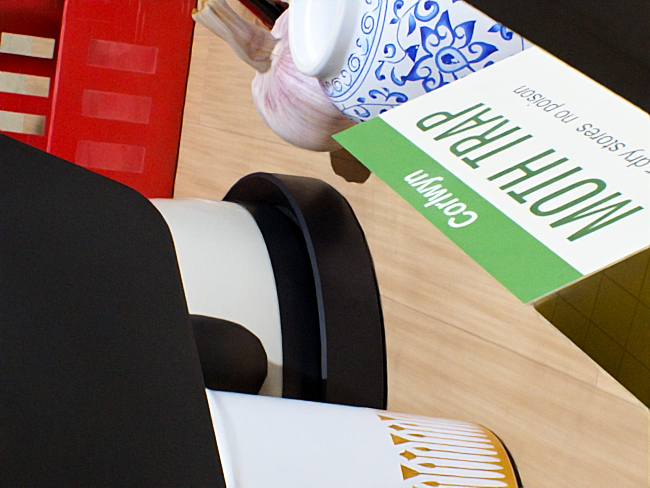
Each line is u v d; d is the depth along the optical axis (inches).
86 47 30.24
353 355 21.08
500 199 13.87
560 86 15.55
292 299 21.65
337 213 22.53
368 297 21.53
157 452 3.37
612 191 13.36
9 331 3.27
